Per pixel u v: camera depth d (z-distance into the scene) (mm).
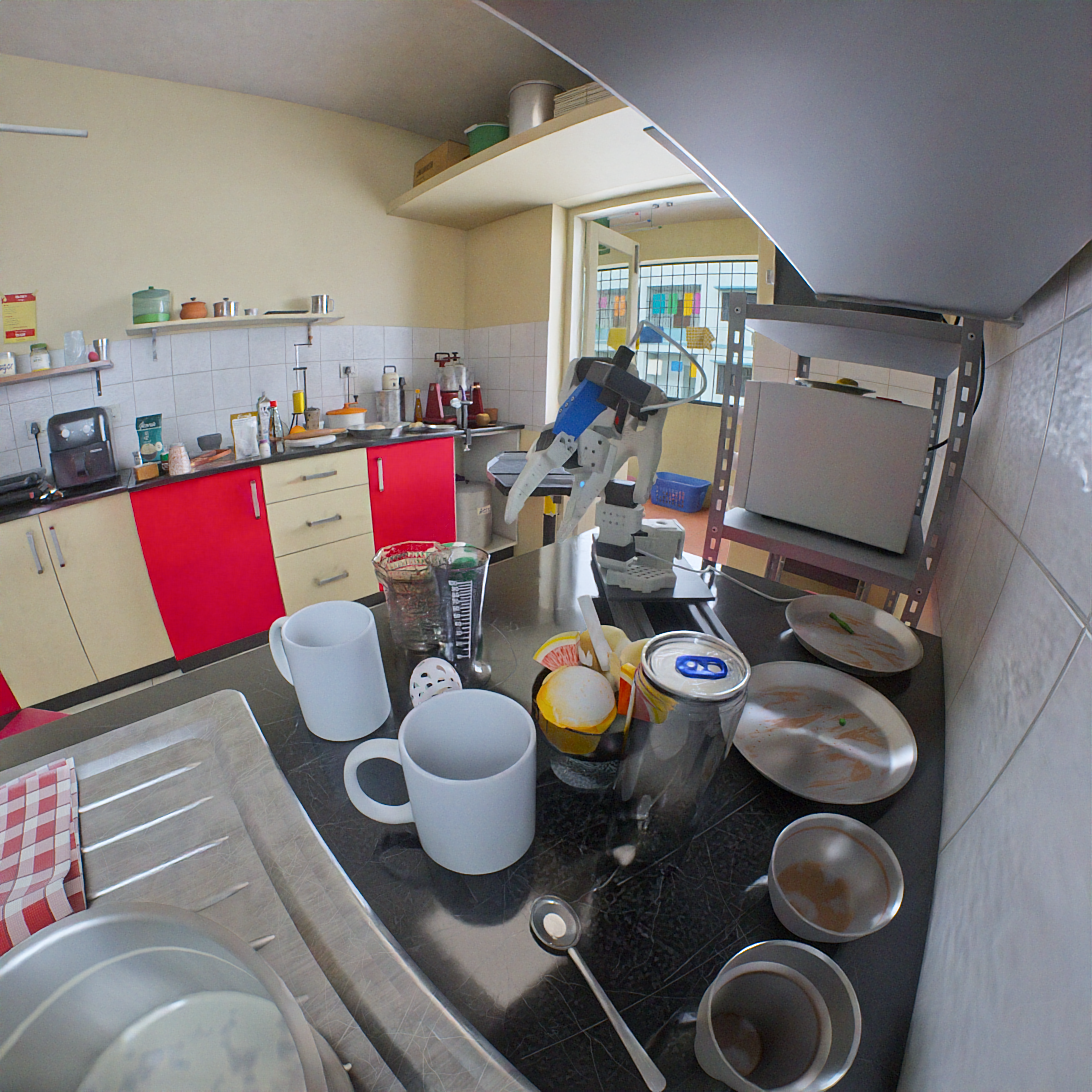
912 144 125
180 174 1282
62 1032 78
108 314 1304
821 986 121
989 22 54
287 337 1993
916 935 163
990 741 214
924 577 561
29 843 165
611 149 1398
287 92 1378
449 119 1889
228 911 186
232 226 1571
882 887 184
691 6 85
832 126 135
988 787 187
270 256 1771
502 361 2613
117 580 1297
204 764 292
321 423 2153
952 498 507
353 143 1801
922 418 572
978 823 178
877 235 243
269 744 324
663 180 1641
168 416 1667
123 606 1331
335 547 1976
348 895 211
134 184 1157
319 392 2225
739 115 147
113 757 265
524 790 231
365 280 2195
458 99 1686
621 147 1373
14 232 879
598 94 1179
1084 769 104
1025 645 210
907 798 265
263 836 239
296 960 169
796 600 564
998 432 396
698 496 4005
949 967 122
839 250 298
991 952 102
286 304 1930
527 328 2413
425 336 2593
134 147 1081
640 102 151
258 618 1764
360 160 1874
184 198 1347
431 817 222
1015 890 111
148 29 749
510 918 212
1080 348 176
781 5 76
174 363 1612
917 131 115
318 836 249
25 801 191
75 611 1177
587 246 2244
